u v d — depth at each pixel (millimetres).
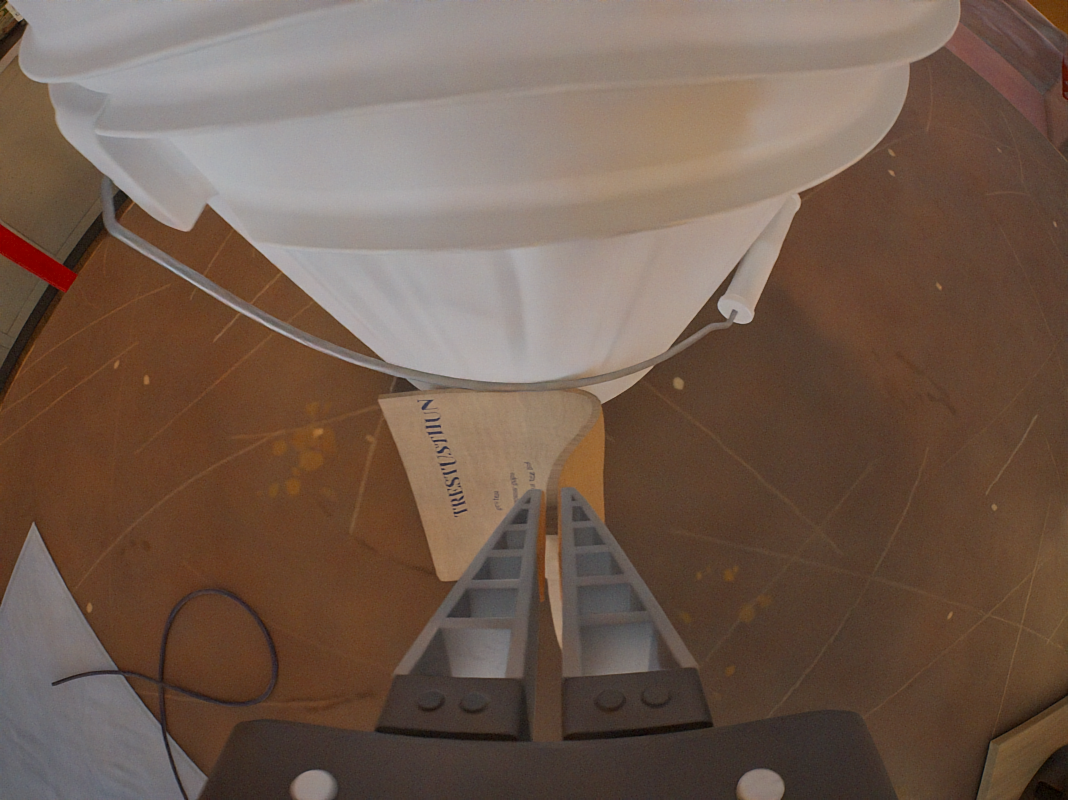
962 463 330
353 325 203
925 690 286
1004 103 445
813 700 295
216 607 327
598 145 78
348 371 368
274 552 337
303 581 332
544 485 283
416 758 51
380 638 321
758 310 368
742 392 353
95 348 388
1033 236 384
